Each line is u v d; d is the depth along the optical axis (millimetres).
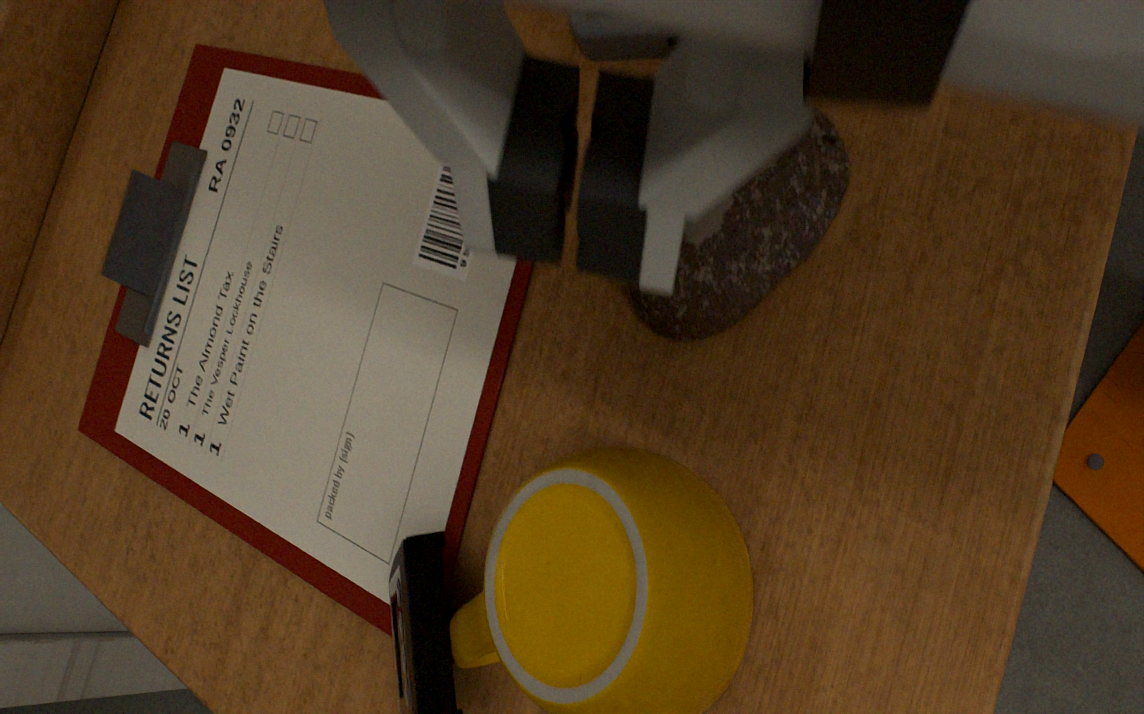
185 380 461
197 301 470
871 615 290
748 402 324
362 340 410
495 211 101
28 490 513
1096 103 59
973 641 274
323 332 423
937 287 301
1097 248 281
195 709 1577
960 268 299
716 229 323
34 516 505
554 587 232
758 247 322
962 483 285
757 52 71
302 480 410
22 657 647
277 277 445
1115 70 55
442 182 407
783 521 310
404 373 395
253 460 427
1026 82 59
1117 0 51
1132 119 59
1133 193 1054
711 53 72
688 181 88
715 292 325
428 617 301
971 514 282
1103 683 968
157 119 527
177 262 484
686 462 330
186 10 537
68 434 506
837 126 330
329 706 382
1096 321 1045
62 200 558
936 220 306
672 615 227
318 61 470
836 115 331
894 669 283
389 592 359
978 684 271
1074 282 282
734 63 73
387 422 394
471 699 351
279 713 394
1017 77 58
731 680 306
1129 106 58
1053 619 1003
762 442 319
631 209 95
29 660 653
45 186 558
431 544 309
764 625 305
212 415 447
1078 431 1020
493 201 99
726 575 264
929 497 289
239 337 449
